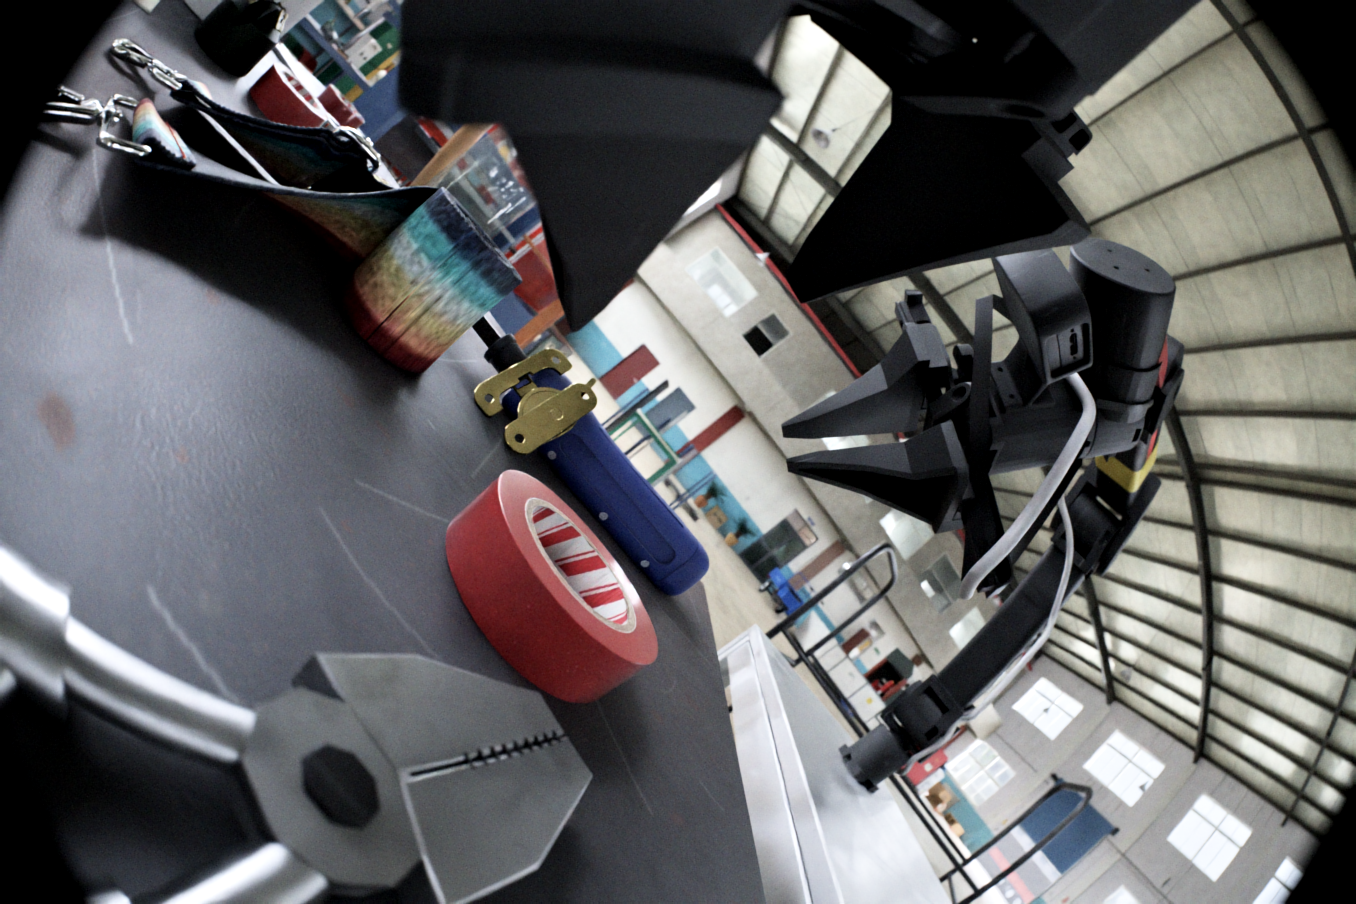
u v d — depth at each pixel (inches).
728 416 713.21
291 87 5.25
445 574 4.08
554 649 4.01
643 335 706.49
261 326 3.27
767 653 22.91
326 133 3.97
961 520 8.66
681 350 709.09
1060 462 7.02
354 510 3.39
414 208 5.76
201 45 2.61
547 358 9.45
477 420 7.74
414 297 5.36
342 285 5.35
